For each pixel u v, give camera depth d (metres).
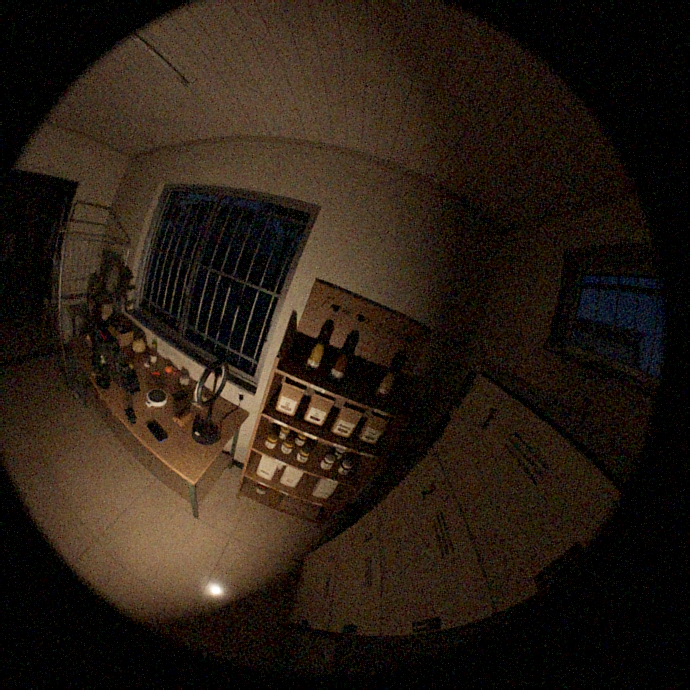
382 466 1.365
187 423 1.016
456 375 1.165
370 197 1.065
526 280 0.700
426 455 0.546
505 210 0.756
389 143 0.796
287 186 1.115
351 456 1.313
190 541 0.653
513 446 0.247
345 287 1.182
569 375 0.327
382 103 0.511
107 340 0.709
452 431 0.487
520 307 0.726
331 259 1.165
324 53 0.273
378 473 1.383
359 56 0.263
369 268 1.144
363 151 0.966
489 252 0.999
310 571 0.613
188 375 1.462
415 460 1.145
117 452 0.909
